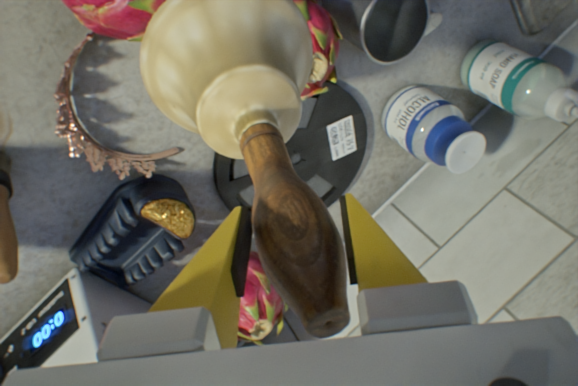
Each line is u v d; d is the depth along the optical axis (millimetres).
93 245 520
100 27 379
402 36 513
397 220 690
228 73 214
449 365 84
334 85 565
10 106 446
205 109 219
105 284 555
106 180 518
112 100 481
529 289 558
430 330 91
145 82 259
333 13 504
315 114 573
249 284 550
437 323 99
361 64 581
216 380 88
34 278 538
